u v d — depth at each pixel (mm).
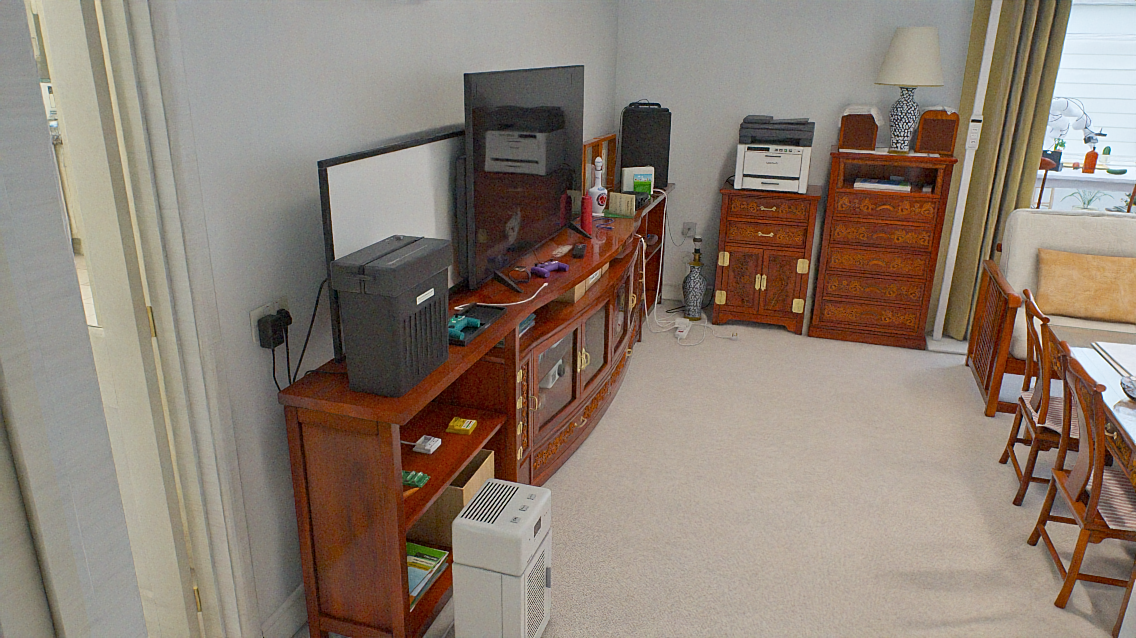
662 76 4999
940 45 4482
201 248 1794
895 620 2426
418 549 2485
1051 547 2642
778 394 3979
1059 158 6418
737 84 4877
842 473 3254
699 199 5167
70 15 1614
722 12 4777
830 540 2812
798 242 4639
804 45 4695
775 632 2367
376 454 1997
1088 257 3838
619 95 5117
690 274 4950
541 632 2313
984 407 3876
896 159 4328
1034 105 4216
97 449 682
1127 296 3753
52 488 631
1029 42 4129
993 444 3515
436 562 2425
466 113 2496
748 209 4668
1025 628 2402
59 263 627
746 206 4660
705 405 3843
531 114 2996
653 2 4879
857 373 4251
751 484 3161
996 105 4341
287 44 2019
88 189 1744
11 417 594
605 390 3616
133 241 1788
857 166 4736
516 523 2080
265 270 2039
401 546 2067
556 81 3222
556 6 3881
